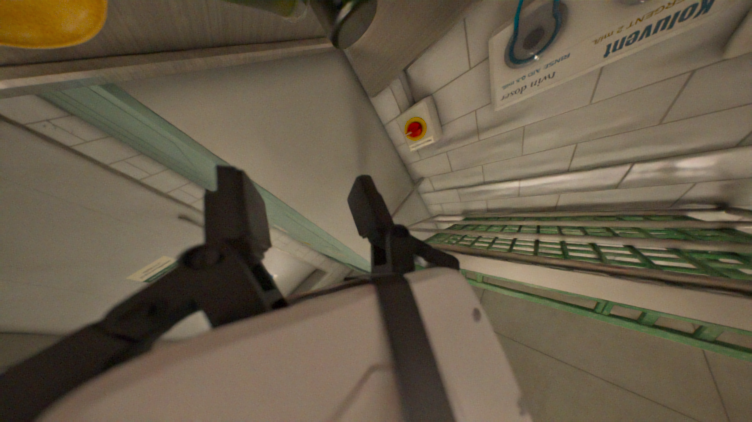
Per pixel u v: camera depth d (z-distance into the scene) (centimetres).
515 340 70.2
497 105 32.7
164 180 77.0
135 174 71.3
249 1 14.7
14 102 53.5
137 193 83.9
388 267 6.6
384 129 55.6
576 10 21.2
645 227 35.0
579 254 66.5
